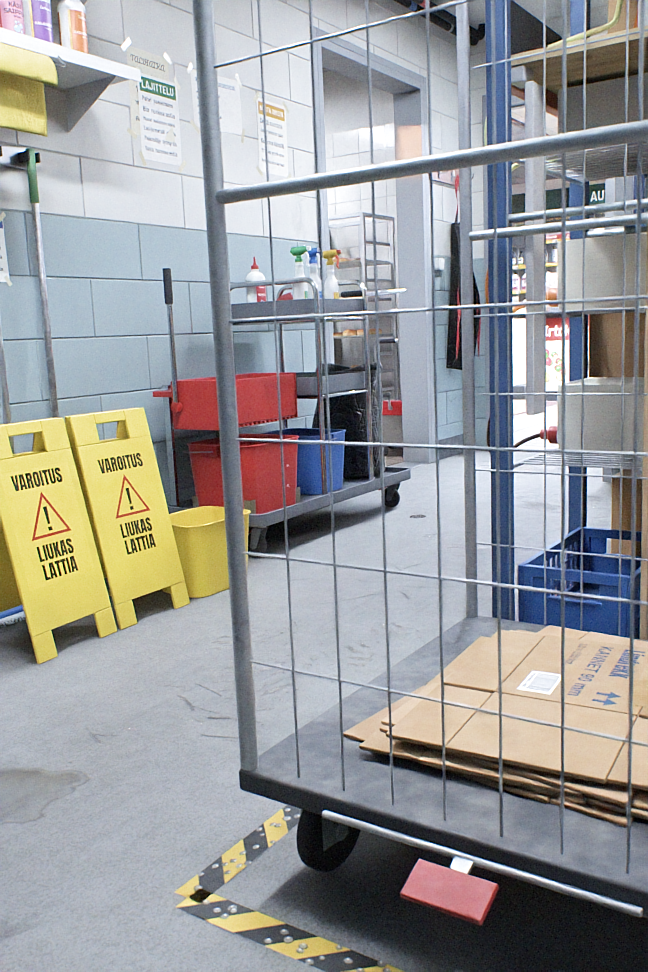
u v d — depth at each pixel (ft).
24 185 9.251
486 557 10.016
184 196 11.232
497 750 3.814
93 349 10.149
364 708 4.640
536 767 3.676
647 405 5.408
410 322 16.953
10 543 7.211
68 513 7.750
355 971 3.608
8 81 7.930
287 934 3.849
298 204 13.255
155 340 10.958
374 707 4.646
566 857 3.268
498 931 3.815
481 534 11.139
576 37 5.541
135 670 7.035
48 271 9.567
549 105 6.180
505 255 5.614
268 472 10.457
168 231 11.033
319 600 8.673
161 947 3.807
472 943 3.748
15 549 7.241
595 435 6.222
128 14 10.287
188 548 8.793
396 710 4.322
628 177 13.990
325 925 3.902
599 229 34.987
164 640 7.710
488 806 3.639
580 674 4.600
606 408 6.148
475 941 3.759
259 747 5.622
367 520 12.263
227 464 3.793
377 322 3.316
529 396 5.814
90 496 7.987
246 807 4.911
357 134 19.346
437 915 3.936
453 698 4.375
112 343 10.381
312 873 4.283
